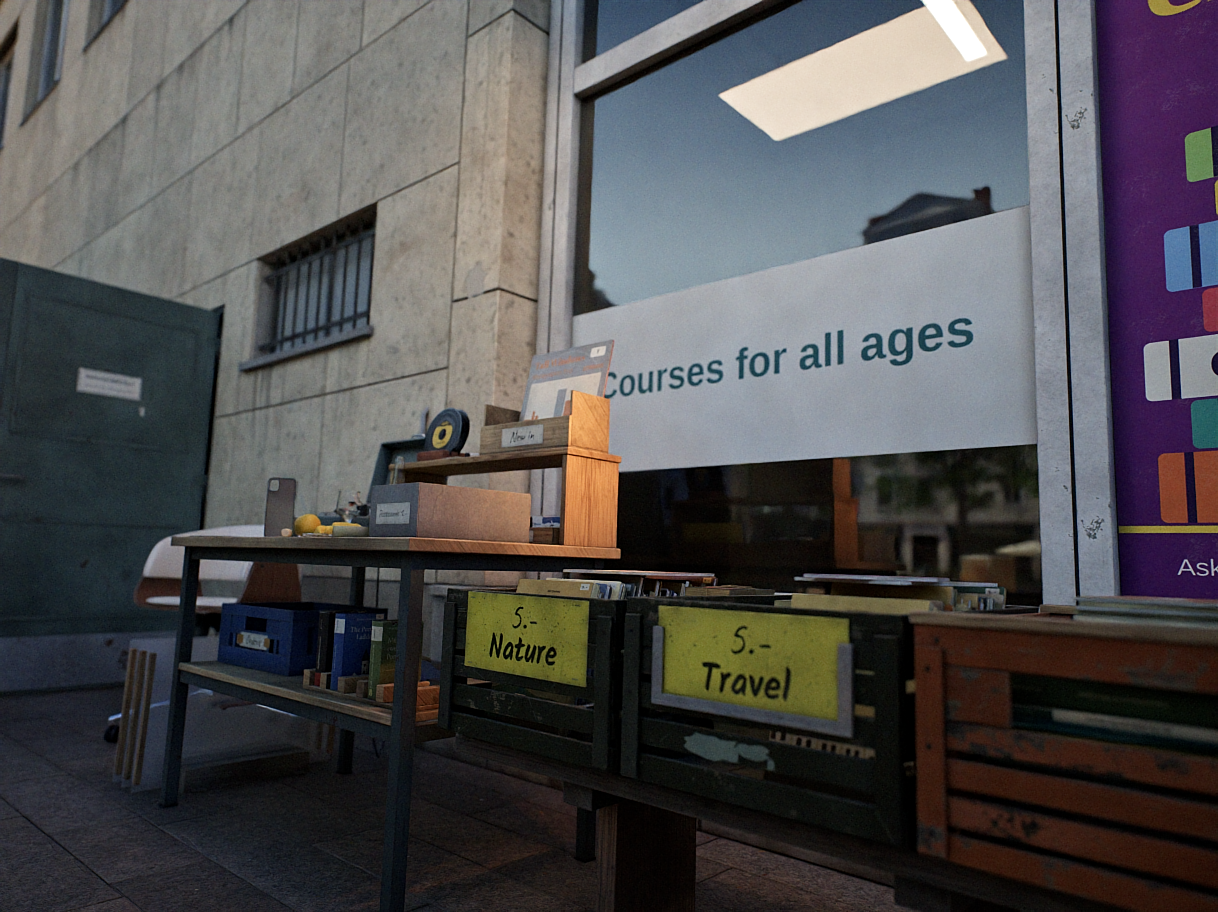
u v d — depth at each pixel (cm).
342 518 243.8
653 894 149.1
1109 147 201.6
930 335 225.7
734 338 269.0
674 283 445.2
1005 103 581.1
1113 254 198.3
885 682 98.5
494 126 327.9
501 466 231.7
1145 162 196.1
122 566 437.8
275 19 480.9
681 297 285.9
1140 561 187.5
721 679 114.1
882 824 96.9
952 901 98.9
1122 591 189.2
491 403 309.4
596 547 205.8
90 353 431.8
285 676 216.9
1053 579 194.5
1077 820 87.3
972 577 559.3
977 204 585.9
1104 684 87.5
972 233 221.3
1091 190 198.7
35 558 408.1
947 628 94.4
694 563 385.2
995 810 88.9
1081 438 194.0
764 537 498.3
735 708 111.6
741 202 501.5
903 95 583.4
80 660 420.4
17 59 944.3
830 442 242.0
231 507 446.6
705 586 180.3
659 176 440.8
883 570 600.9
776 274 261.1
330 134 419.5
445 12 360.9
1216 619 98.0
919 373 226.6
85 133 722.9
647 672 123.3
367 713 172.3
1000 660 90.3
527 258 326.8
